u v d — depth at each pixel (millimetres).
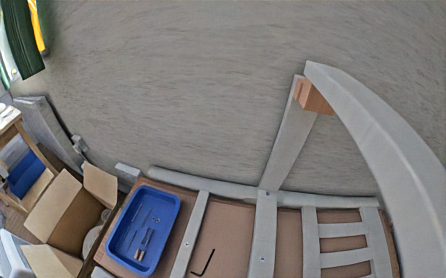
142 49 240
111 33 222
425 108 135
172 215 344
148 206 386
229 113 294
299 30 170
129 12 192
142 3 180
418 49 90
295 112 229
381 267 163
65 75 324
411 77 126
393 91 161
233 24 189
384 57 138
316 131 270
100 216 675
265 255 258
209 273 259
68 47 253
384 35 117
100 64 277
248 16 176
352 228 293
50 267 189
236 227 356
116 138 461
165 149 421
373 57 148
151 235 320
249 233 342
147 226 338
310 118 228
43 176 536
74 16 192
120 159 561
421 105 139
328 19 144
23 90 531
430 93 112
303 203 374
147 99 317
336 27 147
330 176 342
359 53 155
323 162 316
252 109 276
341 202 361
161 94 300
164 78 274
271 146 323
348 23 135
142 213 366
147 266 253
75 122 493
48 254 235
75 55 268
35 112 413
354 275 192
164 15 193
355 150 269
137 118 366
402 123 51
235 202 420
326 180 355
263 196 380
